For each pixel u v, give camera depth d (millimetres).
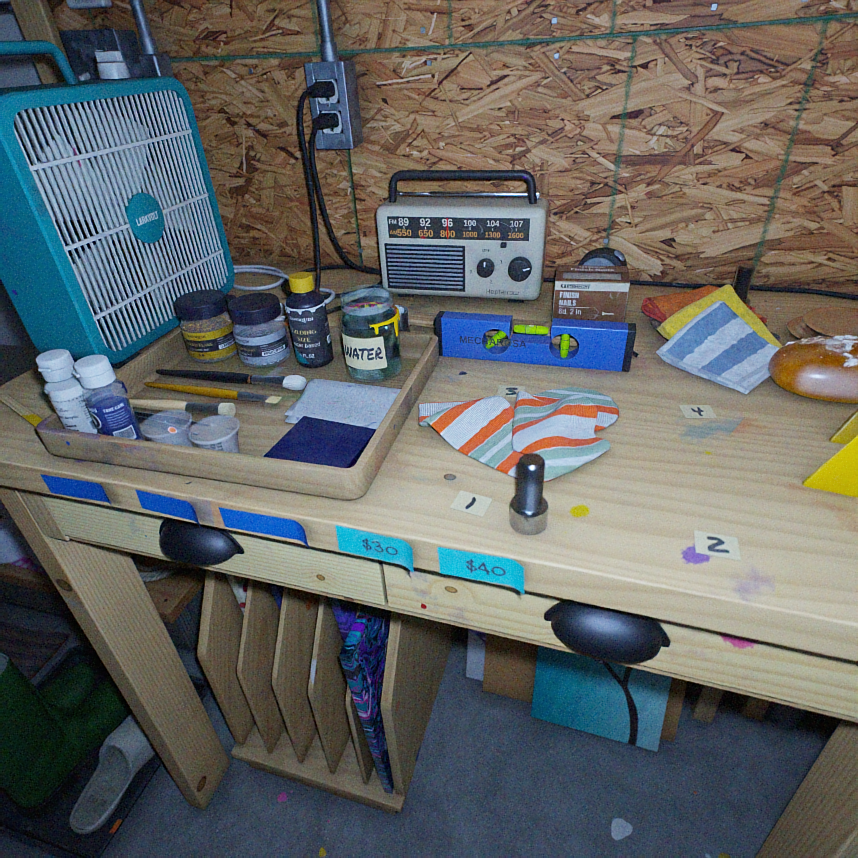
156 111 722
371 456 500
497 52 771
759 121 730
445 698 1287
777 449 526
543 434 521
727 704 1247
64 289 636
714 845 1042
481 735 1216
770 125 729
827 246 783
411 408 604
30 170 581
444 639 1242
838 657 437
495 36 762
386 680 902
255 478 510
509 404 589
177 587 1362
